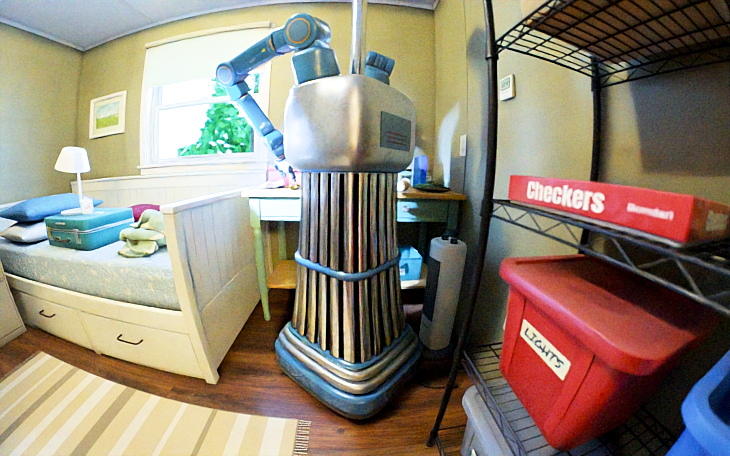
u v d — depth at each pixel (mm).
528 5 279
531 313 351
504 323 829
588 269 385
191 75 1427
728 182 166
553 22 270
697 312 183
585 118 480
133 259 769
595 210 230
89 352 765
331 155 641
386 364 797
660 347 147
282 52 667
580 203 253
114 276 729
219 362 904
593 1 190
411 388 888
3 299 572
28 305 696
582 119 490
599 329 202
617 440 281
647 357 143
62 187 1354
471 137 1135
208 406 705
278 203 1182
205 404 711
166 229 671
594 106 421
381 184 757
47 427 328
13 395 334
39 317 715
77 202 1072
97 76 1336
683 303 214
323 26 603
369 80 601
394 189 827
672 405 200
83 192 1484
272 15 1397
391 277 850
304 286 843
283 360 893
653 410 234
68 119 1308
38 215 770
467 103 1146
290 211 1194
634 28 201
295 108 685
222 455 523
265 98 1530
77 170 830
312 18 557
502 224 898
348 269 727
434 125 1652
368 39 1489
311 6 1401
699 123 203
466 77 1120
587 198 242
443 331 1049
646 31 193
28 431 264
